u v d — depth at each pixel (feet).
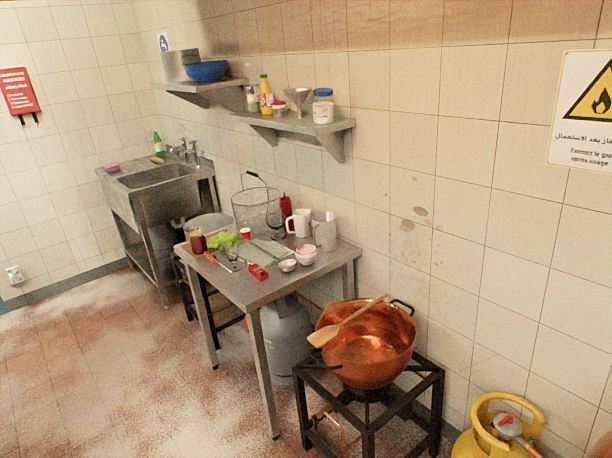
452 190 4.435
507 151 3.811
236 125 7.768
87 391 7.474
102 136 10.257
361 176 5.502
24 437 6.689
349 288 6.176
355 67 4.933
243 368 7.616
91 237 10.808
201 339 8.482
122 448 6.324
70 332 9.136
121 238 11.080
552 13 3.165
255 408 6.764
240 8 6.385
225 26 6.900
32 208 9.784
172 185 8.752
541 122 3.493
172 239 10.999
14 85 8.789
